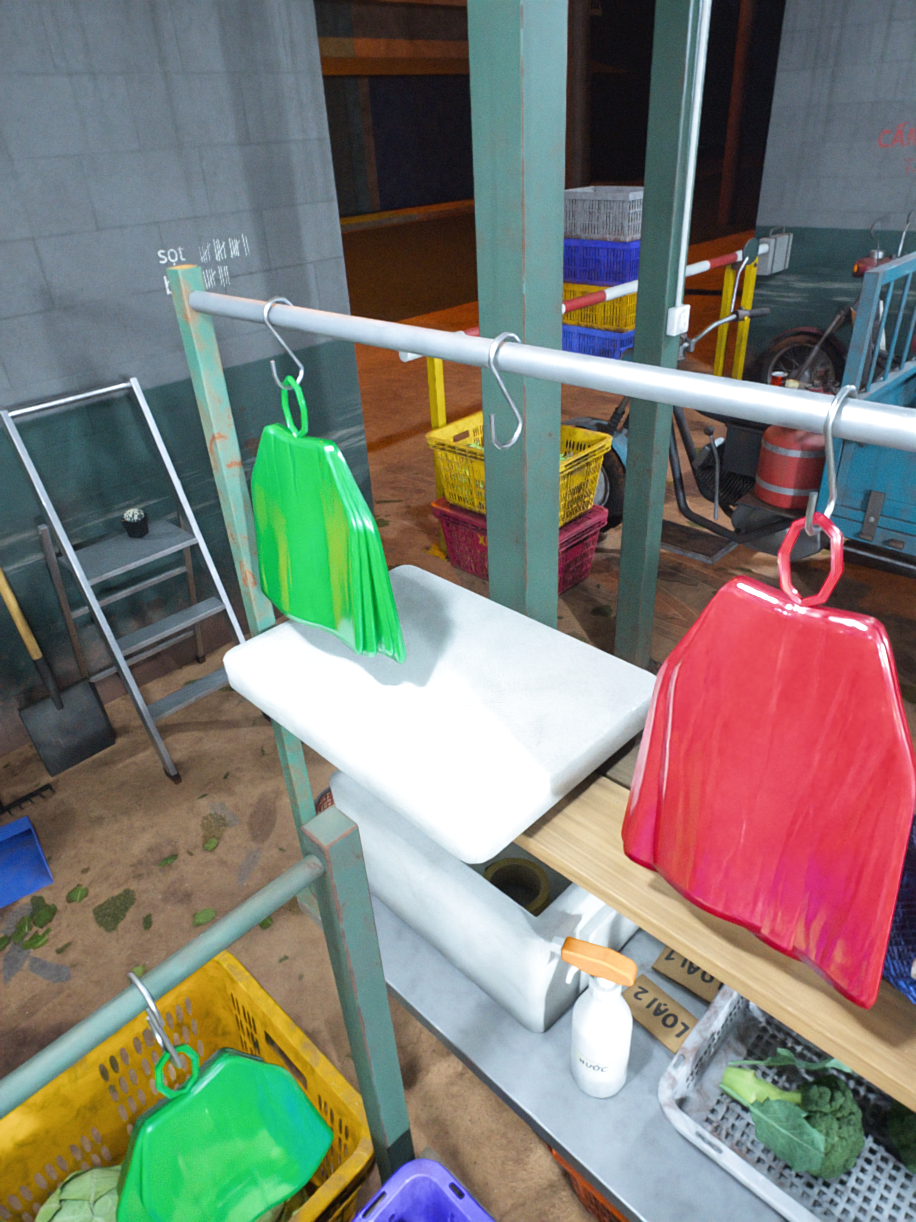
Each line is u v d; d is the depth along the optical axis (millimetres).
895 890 463
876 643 419
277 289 2953
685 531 3354
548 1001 1001
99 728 2779
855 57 4787
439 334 551
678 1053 939
